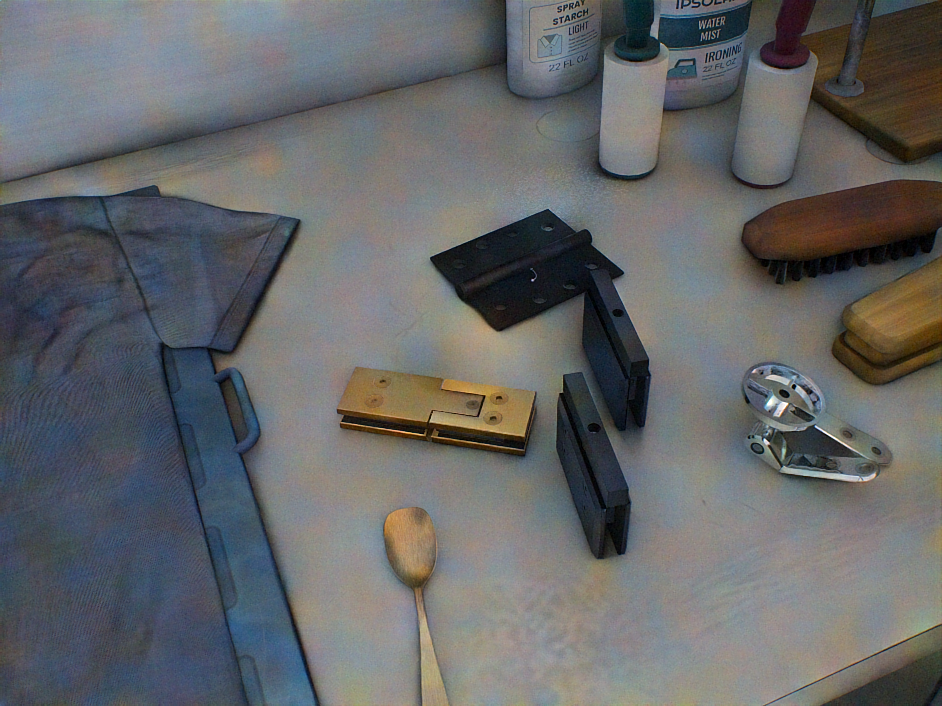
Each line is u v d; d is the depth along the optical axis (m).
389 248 0.762
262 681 0.483
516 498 0.572
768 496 0.564
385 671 0.494
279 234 0.772
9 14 0.779
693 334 0.671
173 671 0.485
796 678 0.481
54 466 0.590
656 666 0.489
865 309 0.619
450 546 0.549
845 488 0.566
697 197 0.793
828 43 0.944
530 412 0.596
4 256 0.753
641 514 0.559
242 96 0.902
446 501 0.573
